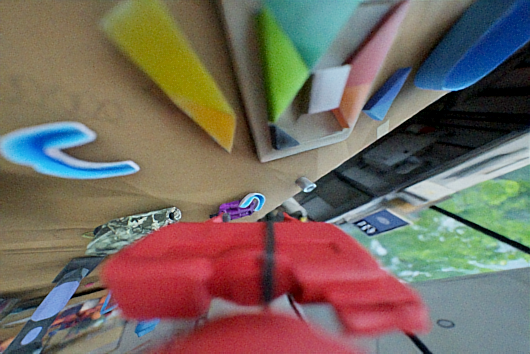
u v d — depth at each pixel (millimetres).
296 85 104
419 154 1572
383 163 1626
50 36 66
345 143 235
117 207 184
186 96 95
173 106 107
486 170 961
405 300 63
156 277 58
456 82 162
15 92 77
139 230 175
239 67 93
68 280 252
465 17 113
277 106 112
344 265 73
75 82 81
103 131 106
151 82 92
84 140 100
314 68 109
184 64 81
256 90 108
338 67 114
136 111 102
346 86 118
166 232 105
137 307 63
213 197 244
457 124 1471
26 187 123
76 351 2372
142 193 177
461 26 115
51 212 155
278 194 331
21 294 334
